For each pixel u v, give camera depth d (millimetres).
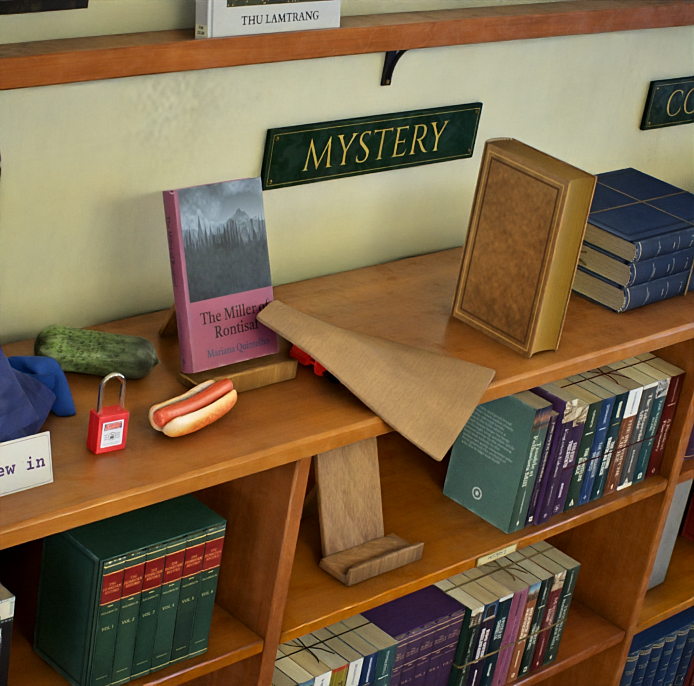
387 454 2624
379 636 2368
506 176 2278
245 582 2139
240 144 2268
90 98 2064
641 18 2601
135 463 1883
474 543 2423
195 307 2058
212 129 2223
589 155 2825
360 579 2281
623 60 2784
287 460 1986
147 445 1924
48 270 2128
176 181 2216
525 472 2426
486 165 2301
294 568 2290
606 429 2535
